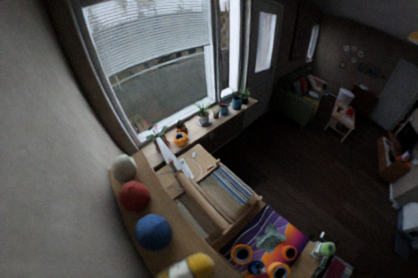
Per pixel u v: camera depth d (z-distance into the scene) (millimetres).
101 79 663
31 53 129
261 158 1974
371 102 2240
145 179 448
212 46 1139
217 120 1443
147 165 491
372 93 2224
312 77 2769
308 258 523
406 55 1034
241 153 2057
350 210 1184
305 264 500
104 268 127
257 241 665
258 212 804
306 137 2225
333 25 2232
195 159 1135
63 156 209
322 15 2283
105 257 151
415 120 990
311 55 3166
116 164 384
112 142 780
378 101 2192
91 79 554
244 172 1828
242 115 2071
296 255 556
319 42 2881
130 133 1057
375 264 553
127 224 325
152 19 672
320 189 1512
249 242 667
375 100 2115
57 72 275
